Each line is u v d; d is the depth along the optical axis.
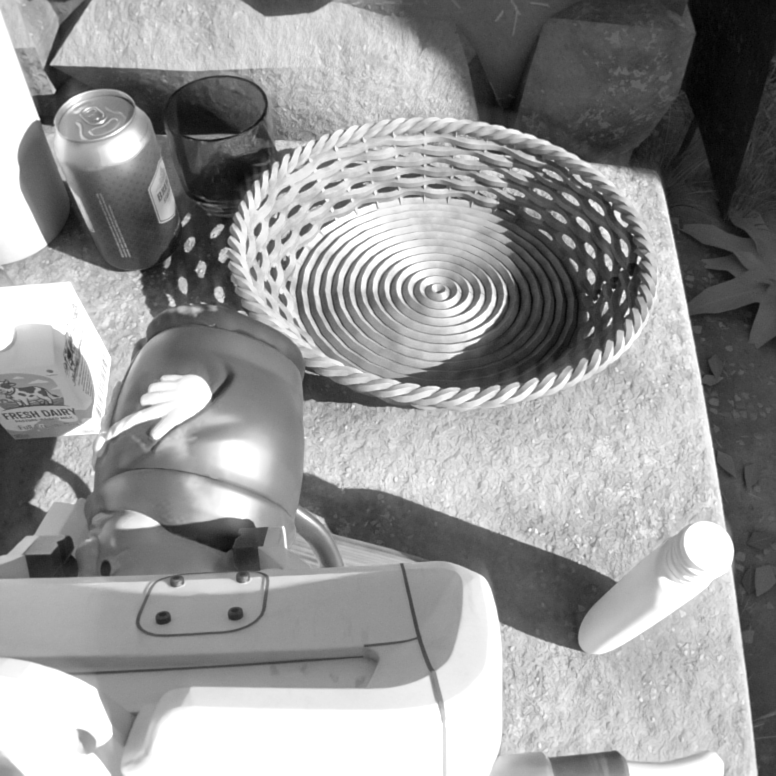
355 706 0.113
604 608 0.346
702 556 0.276
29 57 0.560
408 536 0.419
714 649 0.387
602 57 0.544
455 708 0.115
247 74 0.566
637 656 0.385
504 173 0.534
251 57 0.562
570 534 0.422
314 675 0.139
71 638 0.149
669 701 0.373
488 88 0.615
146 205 0.465
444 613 0.151
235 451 0.240
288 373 0.280
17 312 0.375
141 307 0.501
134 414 0.241
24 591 0.168
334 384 0.472
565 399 0.470
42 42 0.562
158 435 0.235
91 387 0.433
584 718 0.368
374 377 0.405
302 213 0.514
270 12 0.559
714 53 1.131
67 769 0.119
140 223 0.472
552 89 0.578
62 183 0.533
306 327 0.490
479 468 0.443
